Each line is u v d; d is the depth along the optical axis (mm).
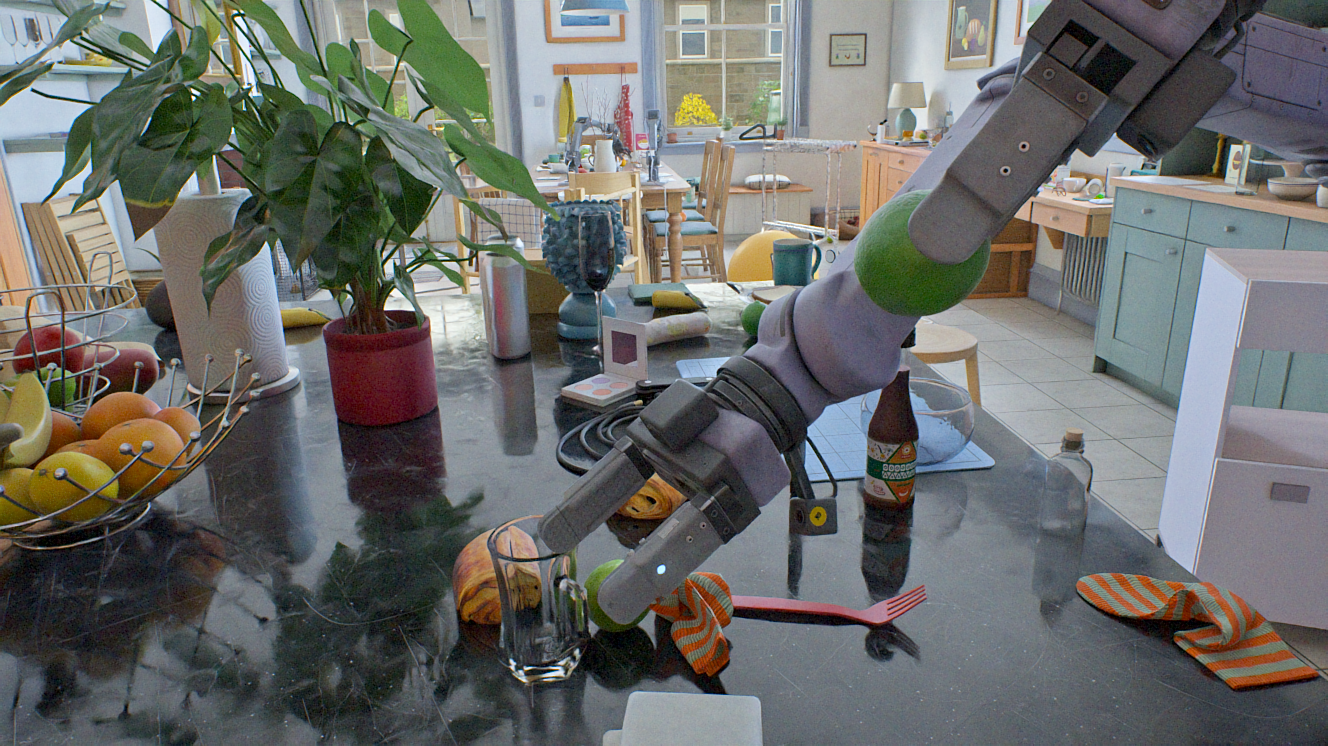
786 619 681
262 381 1219
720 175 5647
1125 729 557
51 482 725
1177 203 3379
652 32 7460
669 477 542
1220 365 2023
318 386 1259
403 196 931
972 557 764
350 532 834
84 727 581
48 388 961
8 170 4147
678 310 1643
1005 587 717
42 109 4432
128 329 1601
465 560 708
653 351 1389
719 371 552
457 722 578
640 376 1218
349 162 865
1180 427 2334
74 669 641
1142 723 562
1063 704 581
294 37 7219
